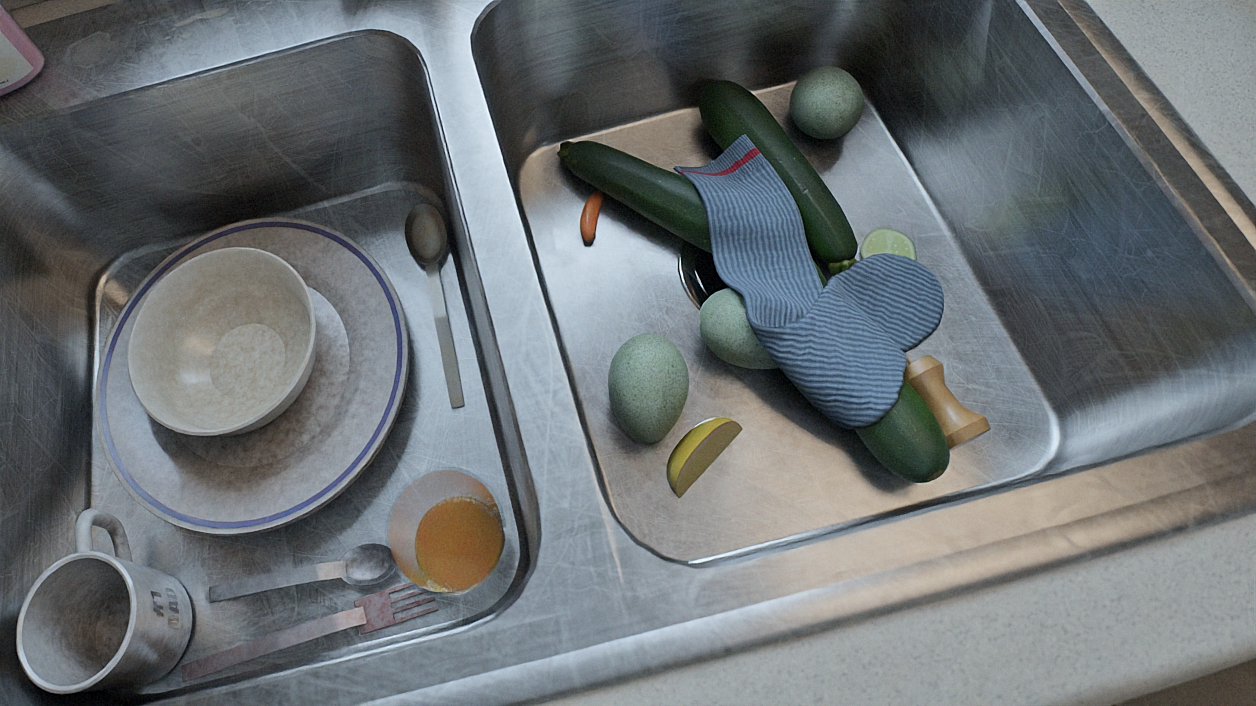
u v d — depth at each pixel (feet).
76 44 2.113
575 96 2.361
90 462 2.200
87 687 1.648
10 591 1.774
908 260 2.140
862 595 1.266
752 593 1.294
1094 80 1.655
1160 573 1.233
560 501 1.403
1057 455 1.880
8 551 1.804
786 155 2.211
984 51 1.920
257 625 1.953
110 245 2.463
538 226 2.376
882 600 1.259
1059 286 1.846
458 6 1.991
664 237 2.304
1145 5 1.736
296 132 2.244
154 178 2.277
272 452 2.115
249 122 2.175
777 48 2.369
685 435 2.010
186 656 1.941
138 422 2.174
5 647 1.712
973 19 1.932
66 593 1.856
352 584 1.948
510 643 1.307
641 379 1.927
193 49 2.044
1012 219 1.951
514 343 1.554
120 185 2.271
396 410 2.072
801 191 2.167
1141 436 1.614
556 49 2.188
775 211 2.113
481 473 2.057
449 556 1.908
